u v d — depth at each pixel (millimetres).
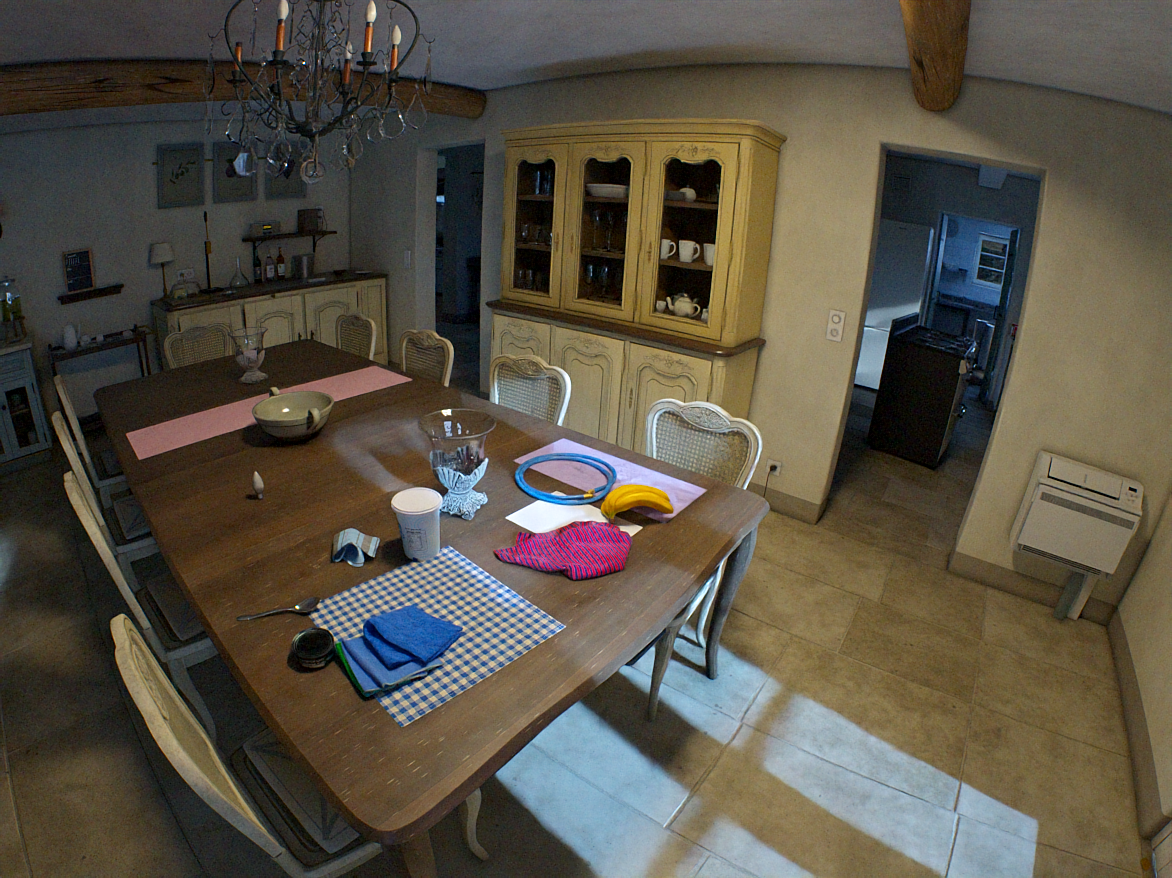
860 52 1944
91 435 3382
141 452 1632
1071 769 1290
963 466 3812
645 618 1127
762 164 2375
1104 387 1827
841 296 2549
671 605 1169
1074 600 2049
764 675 1908
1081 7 938
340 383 2442
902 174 5187
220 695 1567
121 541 1589
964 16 1091
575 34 2252
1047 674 1748
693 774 1501
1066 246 1797
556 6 1885
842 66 2173
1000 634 2023
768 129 2259
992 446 2246
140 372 3732
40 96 1496
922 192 5112
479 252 7262
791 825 1305
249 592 1071
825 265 2555
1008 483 2224
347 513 1424
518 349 3336
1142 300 1623
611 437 3075
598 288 3349
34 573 1876
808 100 2336
